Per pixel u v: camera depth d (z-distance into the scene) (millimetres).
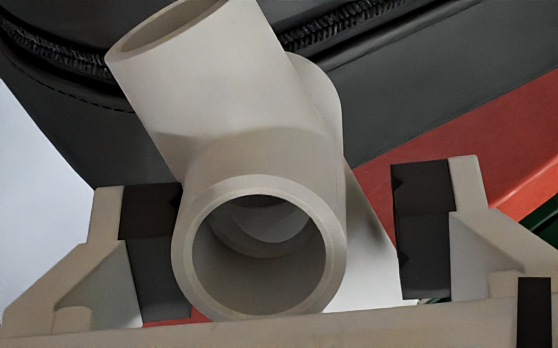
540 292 192
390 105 352
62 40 327
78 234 595
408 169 235
